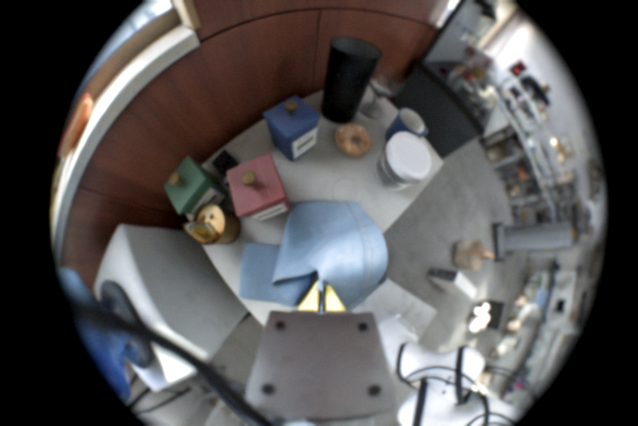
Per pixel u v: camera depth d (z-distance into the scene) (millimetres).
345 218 305
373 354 60
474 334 1187
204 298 272
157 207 281
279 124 241
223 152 292
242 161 325
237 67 193
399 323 451
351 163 361
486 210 1487
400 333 400
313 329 76
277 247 302
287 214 322
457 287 909
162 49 63
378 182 364
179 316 171
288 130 241
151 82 88
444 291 1211
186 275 264
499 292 1352
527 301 1280
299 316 84
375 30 263
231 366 820
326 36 234
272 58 224
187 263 294
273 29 159
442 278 1018
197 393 559
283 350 61
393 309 503
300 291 276
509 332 1182
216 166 293
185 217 426
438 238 1284
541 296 854
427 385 176
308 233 303
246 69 211
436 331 1131
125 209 178
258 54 196
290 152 296
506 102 1029
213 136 297
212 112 241
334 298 127
